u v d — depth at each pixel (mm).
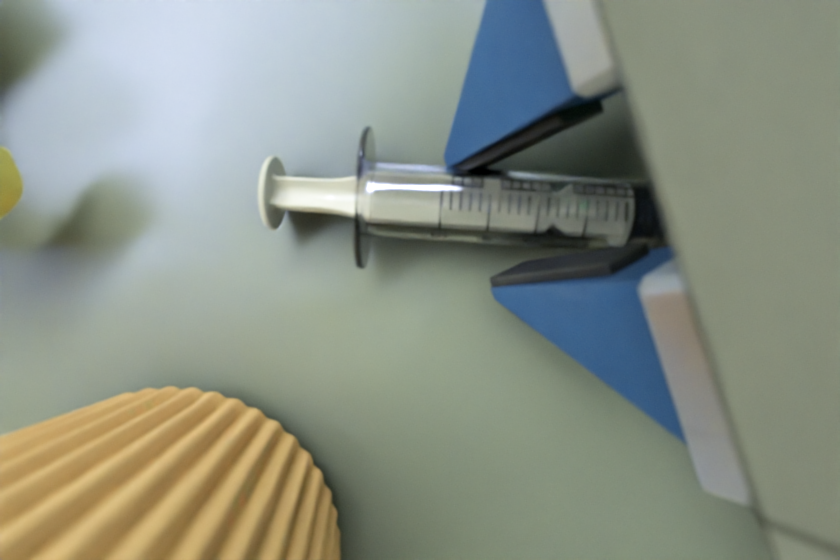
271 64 97
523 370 104
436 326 103
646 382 66
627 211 84
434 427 105
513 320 103
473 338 103
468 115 80
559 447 106
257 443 88
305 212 100
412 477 106
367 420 105
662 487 107
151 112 98
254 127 99
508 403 105
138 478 62
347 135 99
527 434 106
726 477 57
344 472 106
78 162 99
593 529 108
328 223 101
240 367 104
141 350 103
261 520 69
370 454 106
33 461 59
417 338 103
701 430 58
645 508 108
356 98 98
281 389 104
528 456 106
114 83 97
